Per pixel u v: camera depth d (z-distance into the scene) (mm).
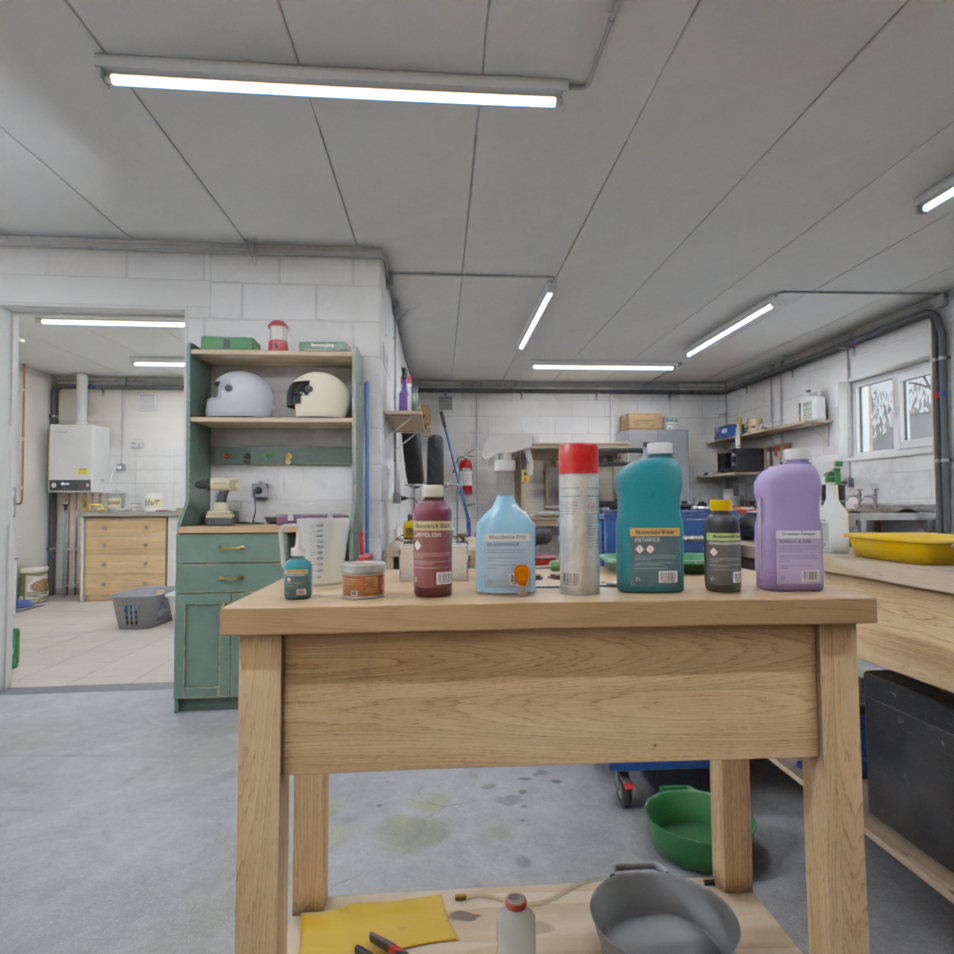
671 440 7018
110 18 1860
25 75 2107
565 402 7374
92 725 2804
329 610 894
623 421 7213
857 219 3188
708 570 1021
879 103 2269
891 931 1450
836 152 2577
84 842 1842
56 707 3060
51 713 2974
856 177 2777
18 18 1866
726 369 6749
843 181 2809
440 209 3032
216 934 1444
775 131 2425
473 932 1180
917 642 1390
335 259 3457
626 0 1792
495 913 1233
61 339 5418
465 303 4455
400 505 5175
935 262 3779
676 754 955
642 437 6994
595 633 952
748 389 6988
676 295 4316
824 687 965
